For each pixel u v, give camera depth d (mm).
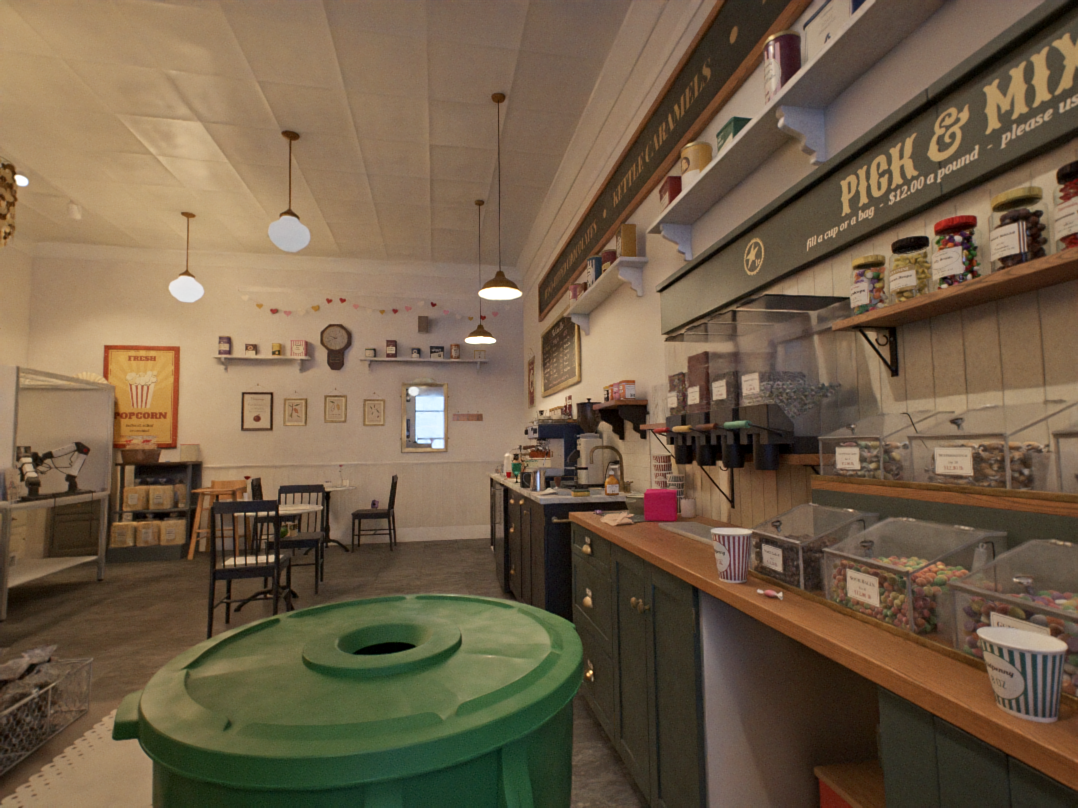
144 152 4646
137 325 6820
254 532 6290
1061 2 1032
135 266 6861
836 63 1562
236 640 1027
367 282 7354
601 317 4100
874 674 832
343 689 810
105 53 3505
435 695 785
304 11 3172
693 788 1432
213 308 6988
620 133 3635
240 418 6958
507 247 6889
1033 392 1128
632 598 1781
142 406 6757
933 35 1392
